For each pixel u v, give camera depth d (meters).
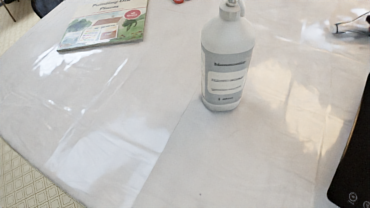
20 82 0.584
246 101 0.487
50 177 0.412
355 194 0.314
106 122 0.482
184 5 0.734
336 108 0.457
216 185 0.387
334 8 0.685
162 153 0.429
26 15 2.320
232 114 0.470
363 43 0.576
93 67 0.589
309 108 0.464
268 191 0.372
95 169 0.419
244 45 0.320
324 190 0.361
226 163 0.409
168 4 0.746
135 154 0.433
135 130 0.465
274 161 0.403
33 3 0.875
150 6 0.748
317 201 0.352
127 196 0.385
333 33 0.606
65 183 0.404
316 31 0.614
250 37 0.319
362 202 0.305
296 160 0.400
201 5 0.726
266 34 0.616
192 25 0.662
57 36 0.699
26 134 0.477
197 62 0.568
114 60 0.598
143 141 0.448
